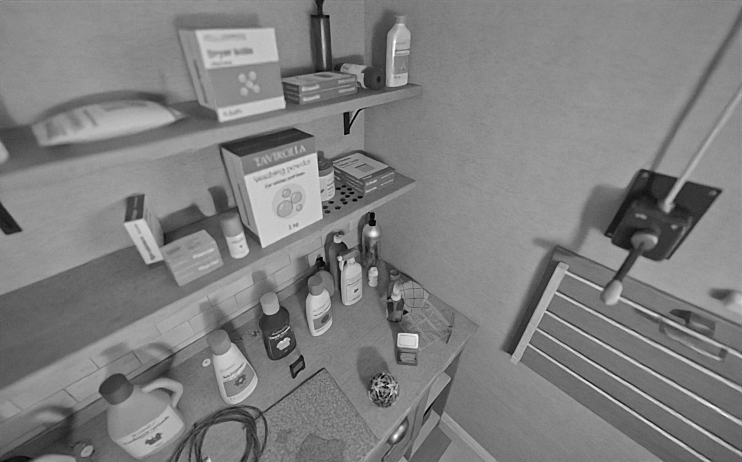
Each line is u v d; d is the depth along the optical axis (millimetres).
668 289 656
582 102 635
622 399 813
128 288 635
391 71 846
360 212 909
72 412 813
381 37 932
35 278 648
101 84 595
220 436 818
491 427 1320
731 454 678
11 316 574
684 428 729
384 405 836
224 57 540
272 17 763
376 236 1243
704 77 504
